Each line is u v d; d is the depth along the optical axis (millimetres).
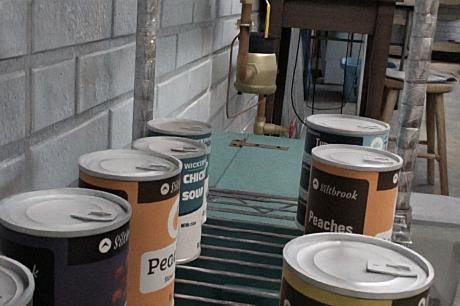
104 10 784
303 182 693
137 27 789
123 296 387
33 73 619
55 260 350
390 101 2466
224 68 1693
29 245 350
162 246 477
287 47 2752
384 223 543
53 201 399
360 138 650
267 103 2294
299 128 3339
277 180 1094
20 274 301
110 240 363
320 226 548
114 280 373
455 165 3138
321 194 544
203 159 585
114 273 372
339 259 346
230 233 904
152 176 456
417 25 734
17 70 595
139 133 813
